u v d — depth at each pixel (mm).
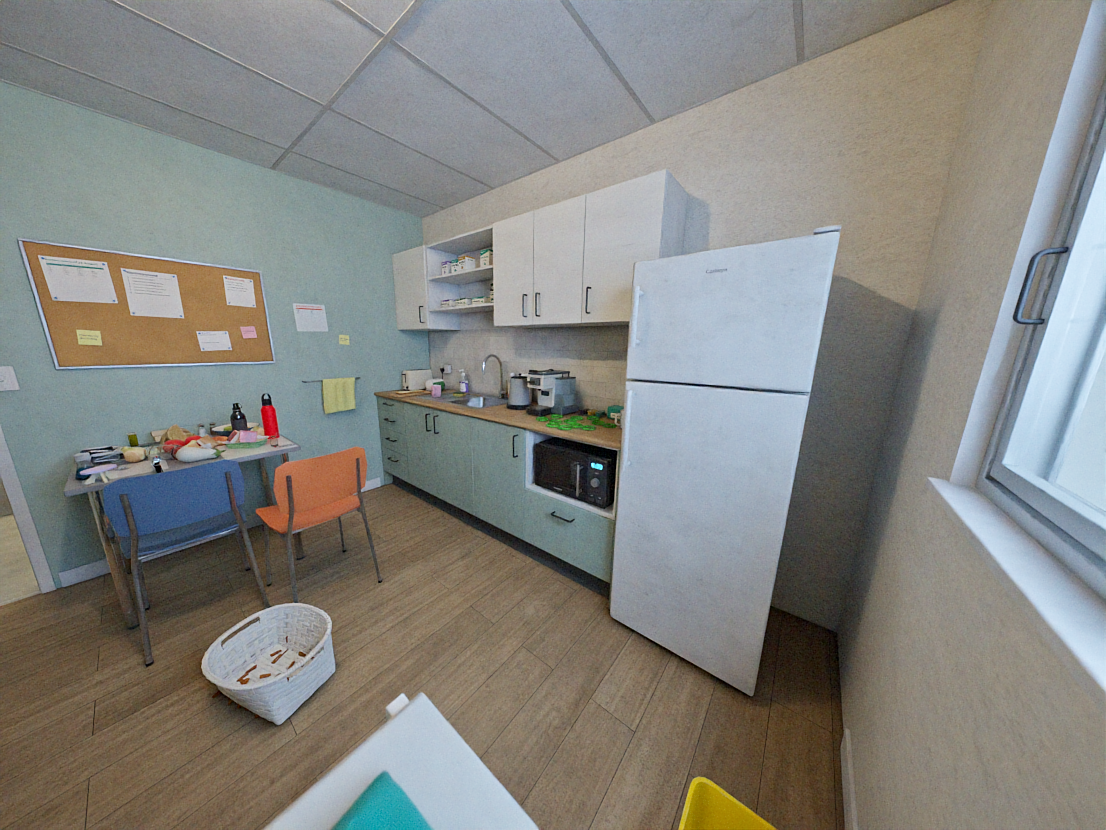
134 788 1024
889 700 844
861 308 1380
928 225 1236
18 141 1574
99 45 1333
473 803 328
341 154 2083
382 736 383
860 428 1439
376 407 3055
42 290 1669
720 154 1600
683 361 1228
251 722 1203
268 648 1475
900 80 1225
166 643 1513
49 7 1184
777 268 1015
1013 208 686
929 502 825
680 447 1285
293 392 2547
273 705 1169
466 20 1211
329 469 1601
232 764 1083
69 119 1666
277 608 1475
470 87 1526
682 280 1188
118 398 1908
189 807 983
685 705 1273
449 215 2881
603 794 1019
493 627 1613
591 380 2236
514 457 1961
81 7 1182
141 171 1856
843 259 1391
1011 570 449
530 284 2035
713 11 1170
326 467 1587
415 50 1337
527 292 2059
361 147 2005
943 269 1048
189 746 1130
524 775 1062
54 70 1461
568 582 1922
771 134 1473
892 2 1136
